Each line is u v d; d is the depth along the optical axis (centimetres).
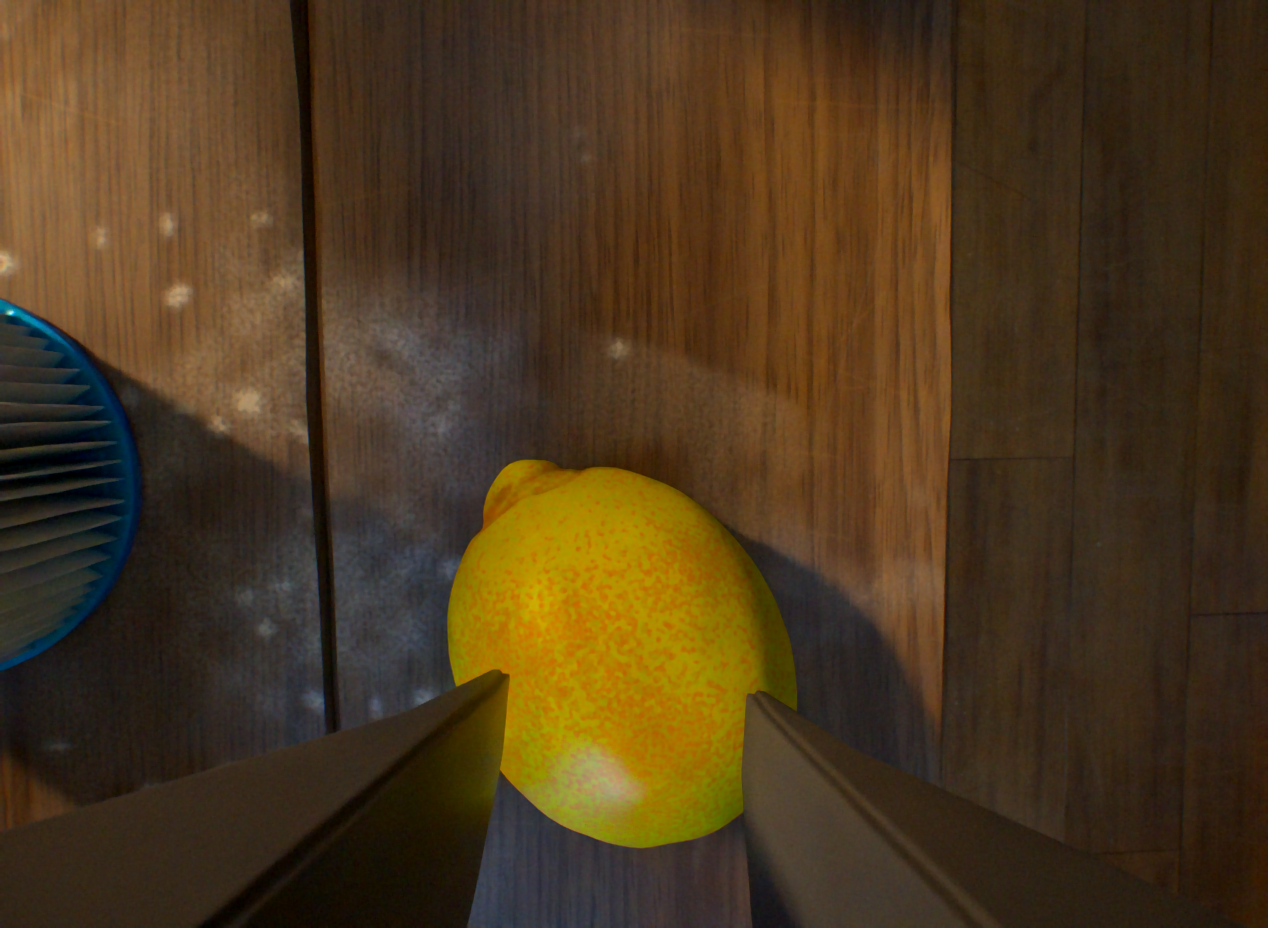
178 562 20.9
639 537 15.9
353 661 21.5
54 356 19.5
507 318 21.2
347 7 20.3
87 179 20.1
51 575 17.9
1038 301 105.4
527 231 21.1
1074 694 109.9
